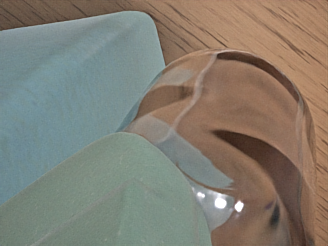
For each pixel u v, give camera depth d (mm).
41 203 79
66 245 62
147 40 313
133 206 60
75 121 207
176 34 365
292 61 354
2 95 186
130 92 265
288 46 351
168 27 364
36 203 80
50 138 190
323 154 372
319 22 341
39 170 182
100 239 58
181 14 359
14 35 288
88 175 76
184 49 367
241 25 353
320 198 384
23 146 176
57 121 196
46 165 186
